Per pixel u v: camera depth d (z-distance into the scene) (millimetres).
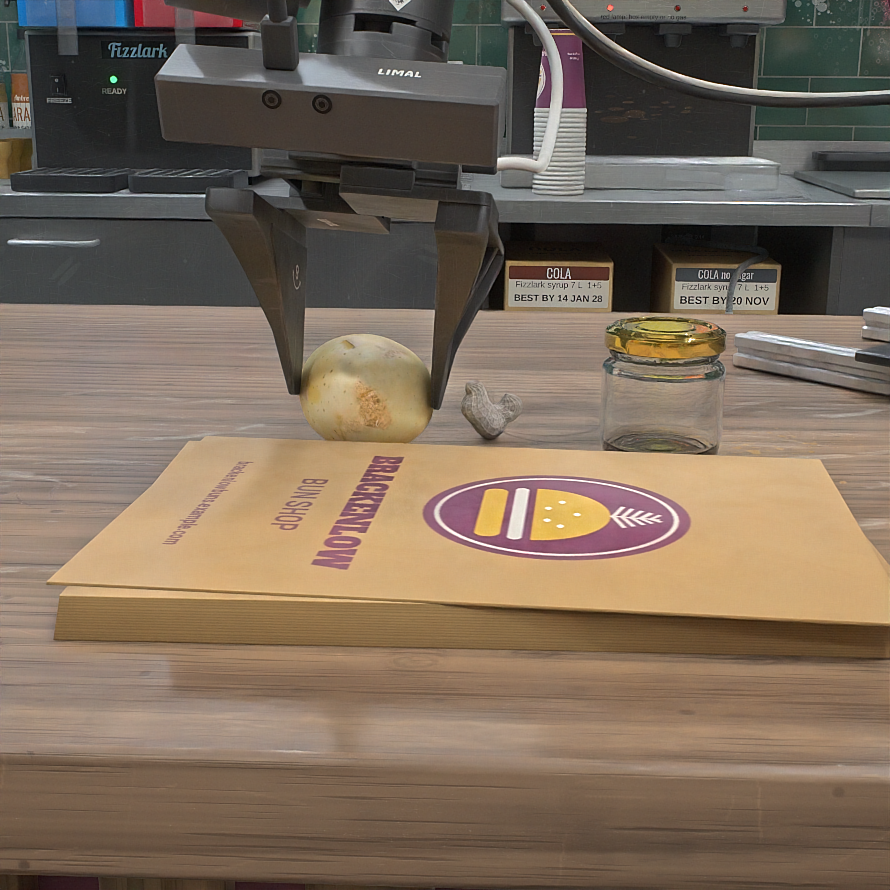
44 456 618
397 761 347
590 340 902
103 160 2377
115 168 2361
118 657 405
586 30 742
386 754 349
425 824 351
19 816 355
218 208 528
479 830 350
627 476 540
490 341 896
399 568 436
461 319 614
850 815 345
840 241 2210
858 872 349
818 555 451
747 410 714
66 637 416
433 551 452
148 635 415
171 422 680
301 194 605
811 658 408
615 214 2179
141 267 2250
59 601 415
